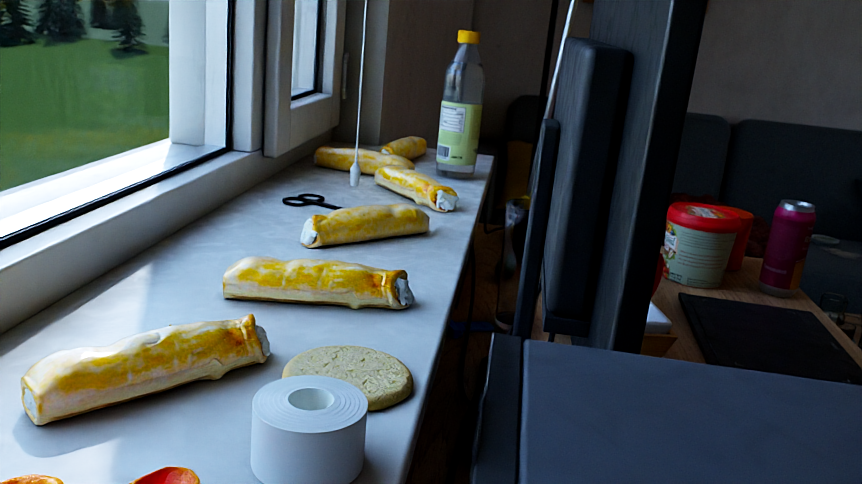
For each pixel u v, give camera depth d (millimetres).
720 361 897
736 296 1162
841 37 3049
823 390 275
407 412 495
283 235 836
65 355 453
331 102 1311
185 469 391
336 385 440
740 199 2953
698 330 986
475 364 849
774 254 1165
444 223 947
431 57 2039
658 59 393
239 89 988
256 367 534
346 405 419
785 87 3128
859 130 3136
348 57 1352
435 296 701
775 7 3051
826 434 244
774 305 1138
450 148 1189
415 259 799
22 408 456
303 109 1149
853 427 250
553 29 2018
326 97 1276
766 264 1180
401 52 1553
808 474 220
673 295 1138
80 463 410
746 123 2916
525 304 687
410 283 728
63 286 616
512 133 3021
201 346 494
